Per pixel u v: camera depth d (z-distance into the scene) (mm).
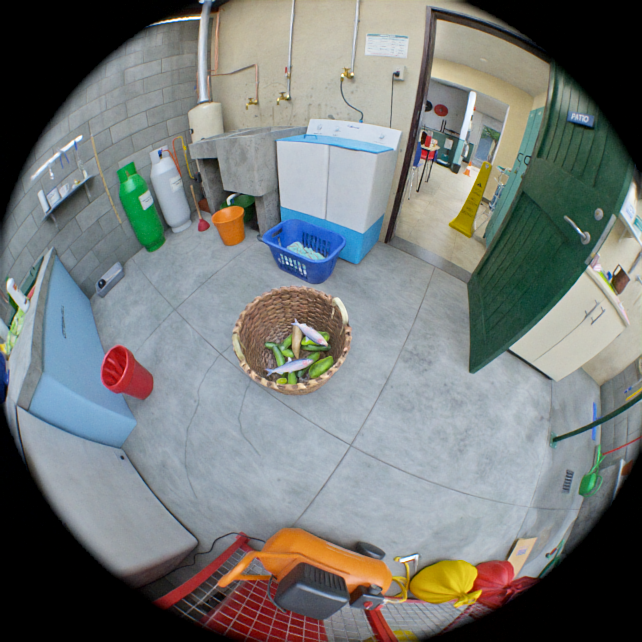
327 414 954
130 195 1090
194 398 928
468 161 6400
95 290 1290
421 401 1000
